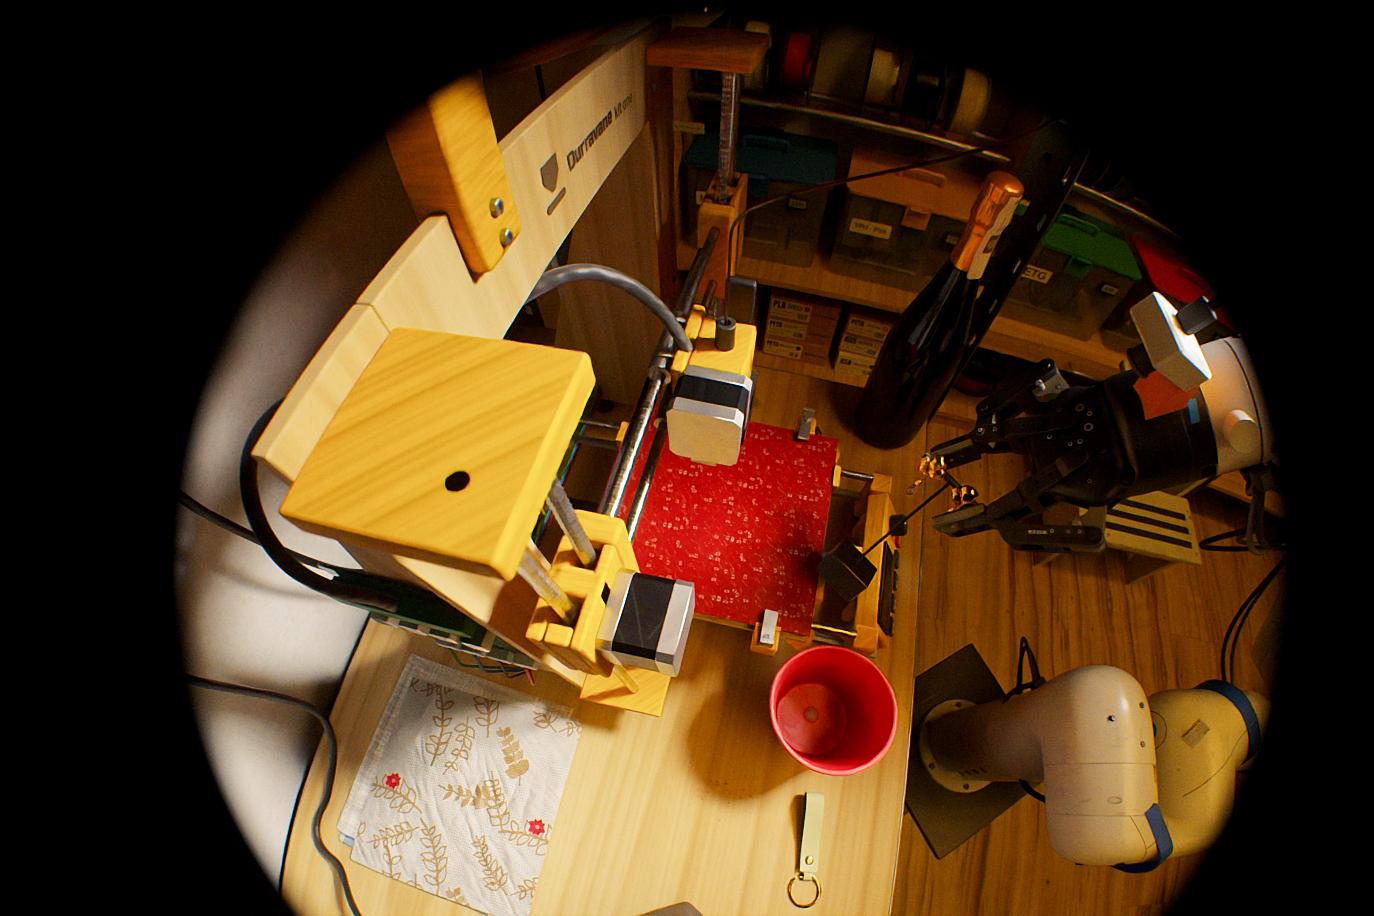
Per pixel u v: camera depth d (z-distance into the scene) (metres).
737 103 0.291
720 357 0.277
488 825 0.424
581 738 0.464
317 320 0.364
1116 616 1.354
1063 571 1.401
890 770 0.469
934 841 0.604
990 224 0.360
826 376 1.536
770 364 1.542
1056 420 0.285
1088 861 0.349
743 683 0.494
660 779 0.454
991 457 1.547
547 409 0.123
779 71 1.050
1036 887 1.064
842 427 0.627
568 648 0.208
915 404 0.531
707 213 0.328
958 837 0.607
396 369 0.127
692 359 0.275
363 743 0.446
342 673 0.488
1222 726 0.365
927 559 1.389
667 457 0.475
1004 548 1.418
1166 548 1.166
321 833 0.408
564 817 0.436
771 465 0.479
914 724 0.663
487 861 0.412
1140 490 0.259
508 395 0.125
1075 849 0.354
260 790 0.381
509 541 0.111
